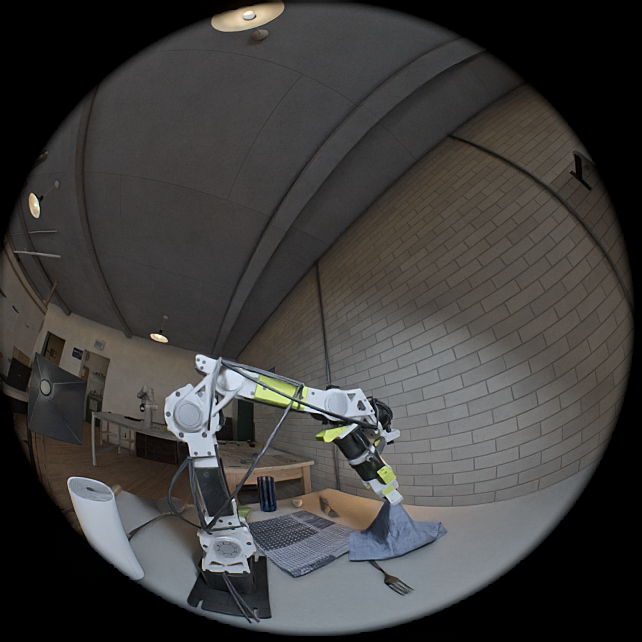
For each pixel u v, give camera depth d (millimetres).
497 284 545
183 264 1810
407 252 1035
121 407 2300
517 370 406
